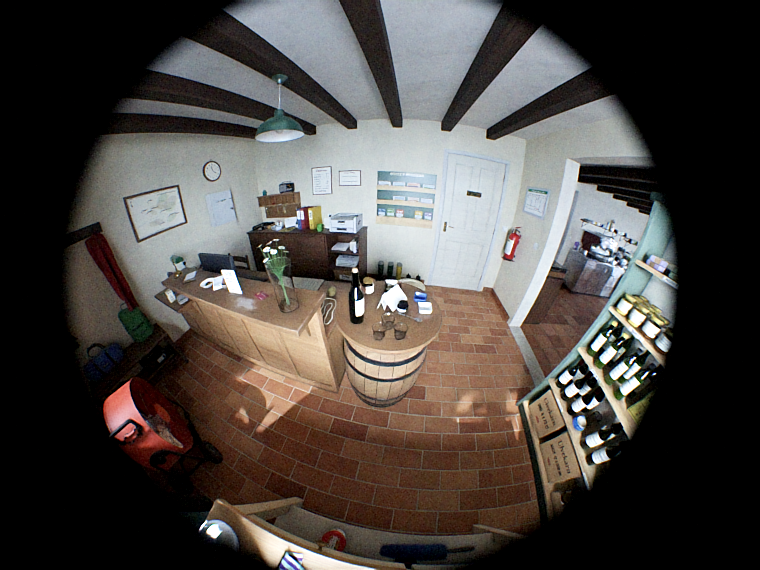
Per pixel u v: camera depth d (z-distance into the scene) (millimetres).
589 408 502
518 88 633
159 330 1141
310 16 299
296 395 1318
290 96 1071
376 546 308
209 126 1067
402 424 1130
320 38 453
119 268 753
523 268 1838
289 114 1454
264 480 662
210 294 815
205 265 1184
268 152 2317
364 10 251
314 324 897
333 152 2200
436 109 1373
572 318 1950
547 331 1815
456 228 2386
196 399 1047
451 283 2826
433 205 2236
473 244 2441
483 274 2601
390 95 1015
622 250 1902
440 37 415
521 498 450
